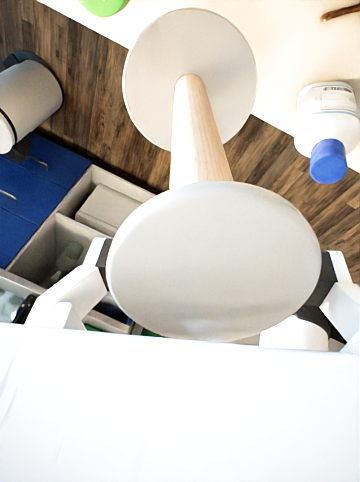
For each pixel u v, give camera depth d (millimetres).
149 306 107
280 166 1446
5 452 68
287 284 100
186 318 111
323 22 307
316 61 334
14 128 1237
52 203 1423
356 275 1846
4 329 89
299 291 103
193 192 81
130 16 355
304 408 72
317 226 1652
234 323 113
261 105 388
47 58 1379
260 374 77
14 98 1235
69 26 1244
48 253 1625
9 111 1208
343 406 72
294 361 80
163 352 83
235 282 98
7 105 1205
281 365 79
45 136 1727
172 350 83
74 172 1571
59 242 1620
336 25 306
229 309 107
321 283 109
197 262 93
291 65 344
